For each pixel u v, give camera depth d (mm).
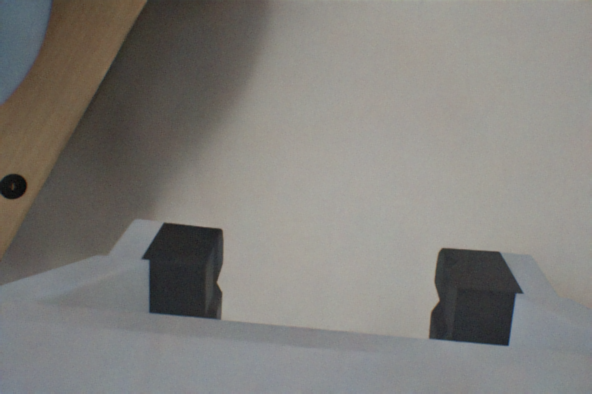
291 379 54
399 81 184
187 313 98
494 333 97
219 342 58
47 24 147
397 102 183
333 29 209
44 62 186
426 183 169
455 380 55
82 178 302
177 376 53
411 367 56
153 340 57
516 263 105
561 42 153
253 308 201
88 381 51
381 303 169
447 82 173
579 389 55
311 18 218
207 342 58
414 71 182
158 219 250
